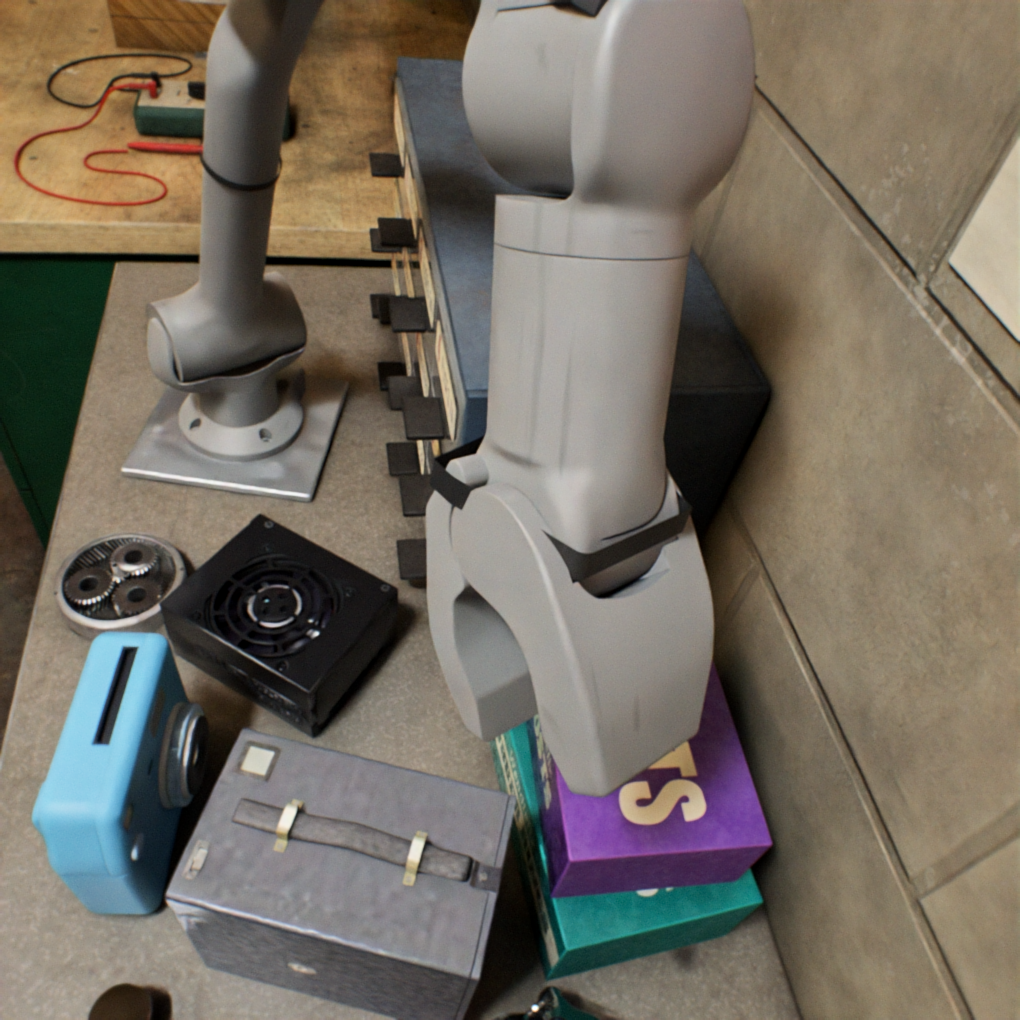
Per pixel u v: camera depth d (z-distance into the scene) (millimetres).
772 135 491
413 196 651
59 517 669
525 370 267
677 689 312
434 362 611
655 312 260
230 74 439
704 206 582
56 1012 451
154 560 633
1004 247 323
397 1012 455
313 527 697
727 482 564
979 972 356
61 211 883
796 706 493
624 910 459
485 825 417
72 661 588
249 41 426
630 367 263
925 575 380
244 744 429
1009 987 341
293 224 925
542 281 253
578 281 250
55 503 1188
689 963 511
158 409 750
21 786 526
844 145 424
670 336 271
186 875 383
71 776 411
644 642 296
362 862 398
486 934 384
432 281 679
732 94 241
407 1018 462
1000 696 339
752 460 530
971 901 359
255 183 510
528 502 283
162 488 703
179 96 1013
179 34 1169
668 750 319
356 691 602
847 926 451
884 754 414
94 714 433
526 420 273
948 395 361
